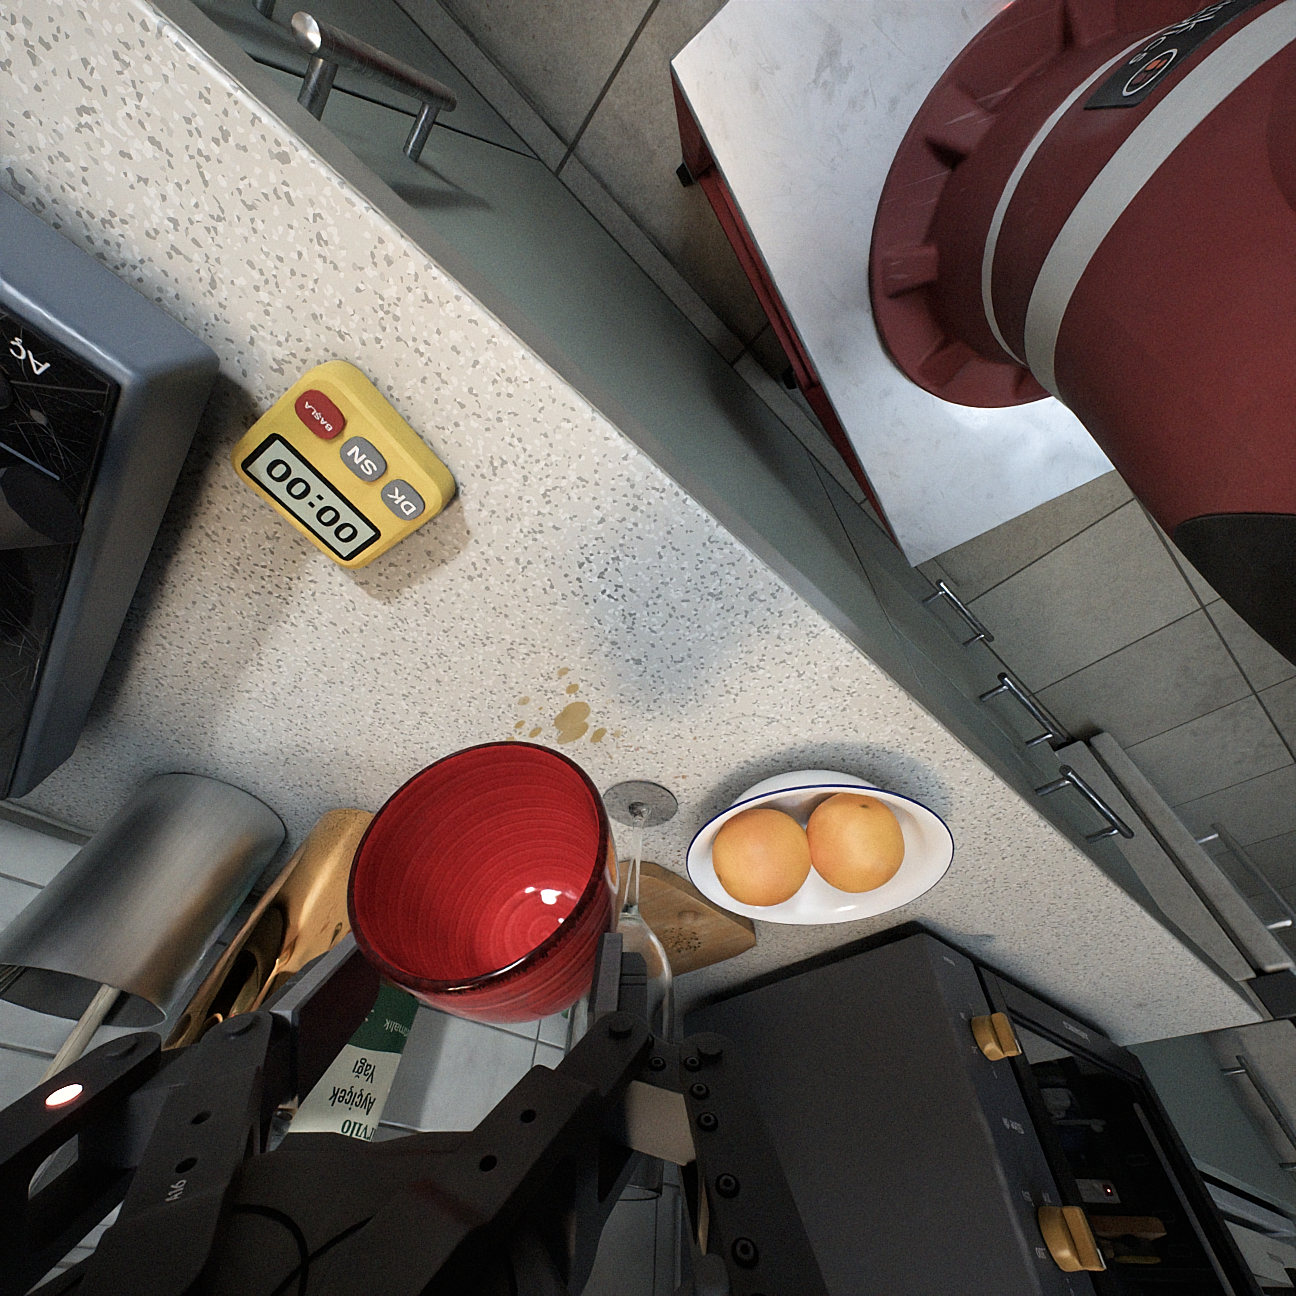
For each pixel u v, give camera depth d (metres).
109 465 0.207
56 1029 0.416
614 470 0.254
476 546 0.283
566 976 0.147
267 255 0.208
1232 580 0.174
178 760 0.413
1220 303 0.163
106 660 0.324
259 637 0.330
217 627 0.327
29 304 0.174
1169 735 1.579
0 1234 0.083
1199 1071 0.889
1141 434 0.190
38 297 0.176
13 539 0.138
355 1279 0.062
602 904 0.148
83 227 0.205
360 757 0.400
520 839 0.210
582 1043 0.111
